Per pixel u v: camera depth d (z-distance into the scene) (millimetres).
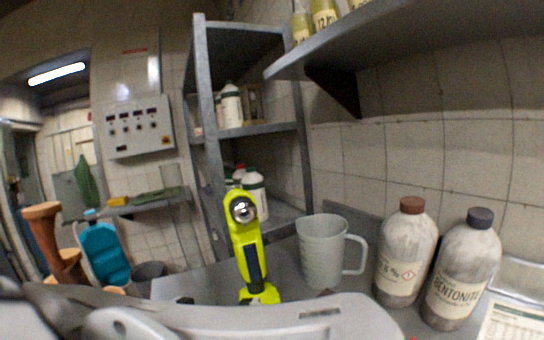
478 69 186
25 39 593
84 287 84
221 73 1008
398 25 192
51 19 699
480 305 146
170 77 1296
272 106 904
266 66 874
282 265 469
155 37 1198
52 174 2621
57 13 715
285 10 638
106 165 1143
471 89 212
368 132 471
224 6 1239
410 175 378
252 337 57
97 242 1242
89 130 3002
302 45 322
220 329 61
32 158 2218
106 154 1138
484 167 215
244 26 568
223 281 426
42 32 685
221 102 803
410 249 229
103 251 1288
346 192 584
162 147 1216
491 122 189
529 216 118
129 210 967
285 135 853
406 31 205
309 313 70
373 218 467
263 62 891
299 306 81
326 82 416
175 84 1320
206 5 1331
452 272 163
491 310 118
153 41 1197
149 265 1265
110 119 1035
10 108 1328
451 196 287
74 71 2195
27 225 1007
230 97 771
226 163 1555
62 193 2759
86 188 2962
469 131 236
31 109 1960
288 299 347
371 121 454
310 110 668
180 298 127
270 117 943
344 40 260
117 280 1323
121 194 1206
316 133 665
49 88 2218
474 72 196
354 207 561
